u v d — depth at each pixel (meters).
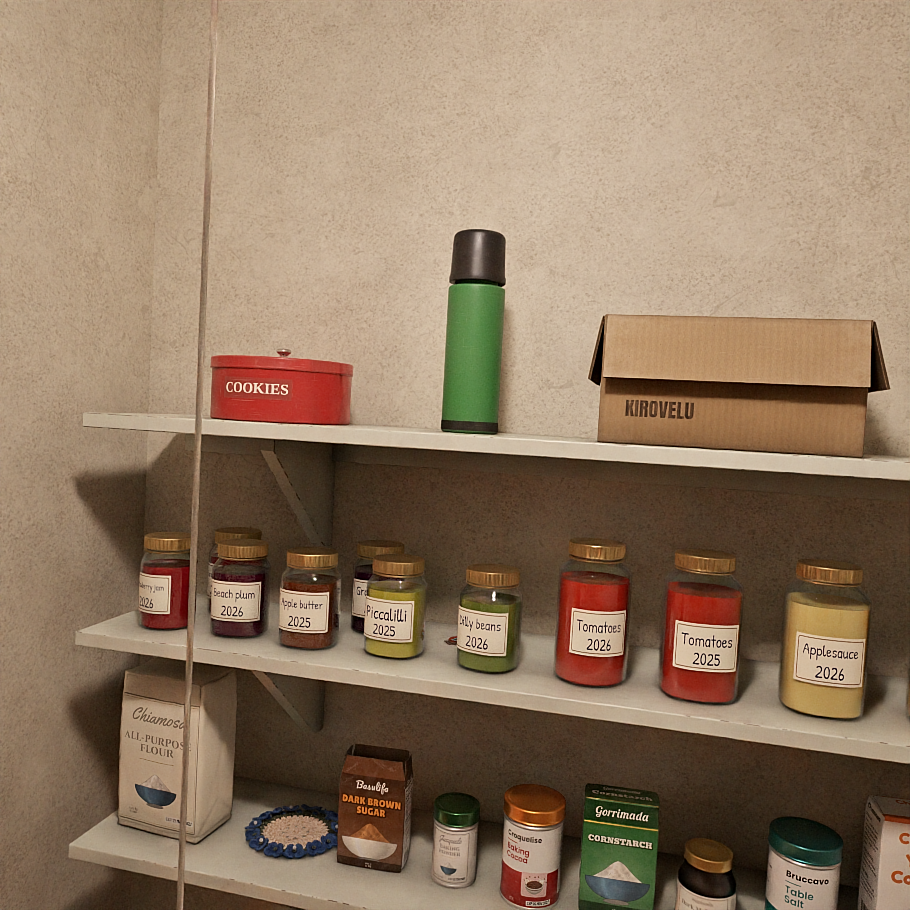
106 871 1.346
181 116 1.342
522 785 1.091
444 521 1.254
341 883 1.064
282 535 1.323
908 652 1.099
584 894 1.026
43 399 1.140
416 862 1.123
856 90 1.091
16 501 1.103
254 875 1.071
